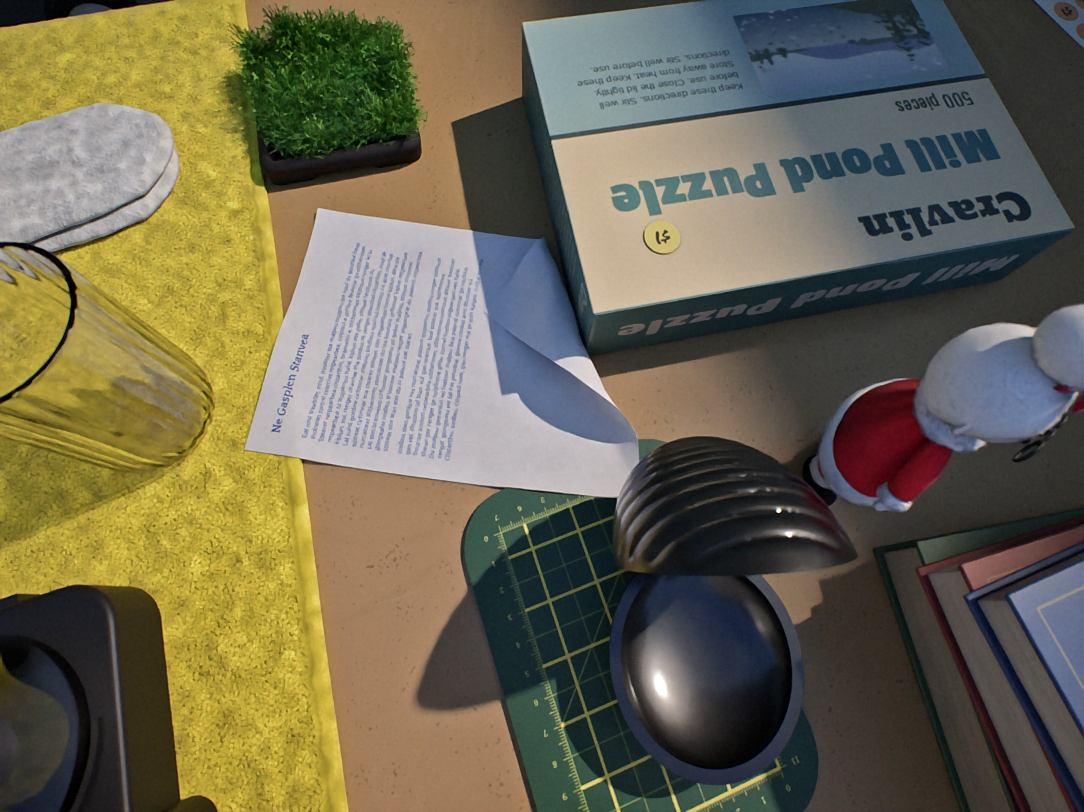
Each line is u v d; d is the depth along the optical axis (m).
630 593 0.244
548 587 0.266
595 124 0.297
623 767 0.244
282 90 0.338
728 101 0.306
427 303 0.314
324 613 0.261
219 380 0.292
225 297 0.307
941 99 0.312
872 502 0.232
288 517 0.271
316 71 0.339
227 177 0.332
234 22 0.372
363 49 0.351
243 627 0.254
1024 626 0.191
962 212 0.288
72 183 0.312
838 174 0.293
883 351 0.316
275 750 0.239
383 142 0.332
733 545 0.169
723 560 0.166
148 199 0.318
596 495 0.281
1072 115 0.380
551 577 0.268
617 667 0.235
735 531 0.171
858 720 0.255
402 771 0.242
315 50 0.344
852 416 0.235
